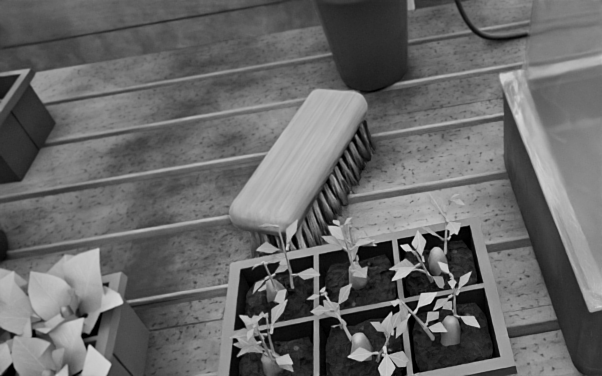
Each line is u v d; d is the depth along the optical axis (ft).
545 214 1.225
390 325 0.976
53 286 1.216
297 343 1.121
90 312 1.227
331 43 1.838
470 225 1.230
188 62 2.179
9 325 1.164
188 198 1.697
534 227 1.358
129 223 1.657
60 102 2.124
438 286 1.148
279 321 1.166
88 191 1.768
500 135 1.724
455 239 1.255
